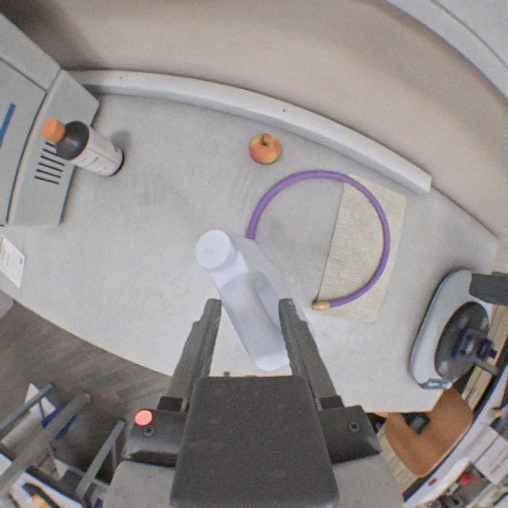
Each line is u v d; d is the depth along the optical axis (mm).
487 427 593
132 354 433
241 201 411
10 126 177
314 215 423
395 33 142
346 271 438
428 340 426
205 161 397
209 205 408
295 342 115
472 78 138
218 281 182
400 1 81
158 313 426
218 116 387
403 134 319
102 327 421
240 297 155
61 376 1259
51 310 407
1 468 499
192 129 387
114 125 371
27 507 566
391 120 299
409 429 586
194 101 362
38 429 1313
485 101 154
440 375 415
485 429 596
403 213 432
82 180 380
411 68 179
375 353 471
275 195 414
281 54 242
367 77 230
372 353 471
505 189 275
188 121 384
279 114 357
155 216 403
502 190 284
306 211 421
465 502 562
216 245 172
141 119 375
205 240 177
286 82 305
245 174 405
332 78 261
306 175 399
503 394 585
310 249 430
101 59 283
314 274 437
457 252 459
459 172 327
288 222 422
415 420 556
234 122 391
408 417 588
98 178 383
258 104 352
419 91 208
